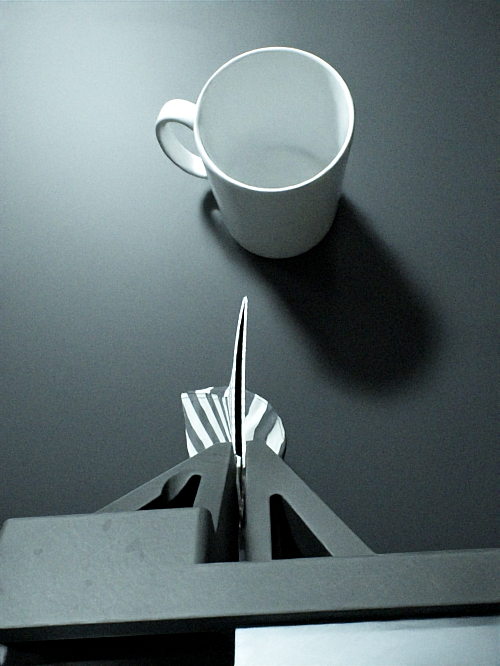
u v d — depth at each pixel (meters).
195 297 0.352
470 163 0.355
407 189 0.355
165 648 0.072
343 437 0.327
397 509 0.316
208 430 0.298
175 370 0.344
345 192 0.358
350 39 0.381
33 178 0.380
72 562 0.072
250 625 0.066
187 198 0.367
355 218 0.354
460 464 0.318
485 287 0.338
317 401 0.332
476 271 0.341
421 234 0.348
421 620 0.065
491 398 0.324
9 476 0.339
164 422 0.338
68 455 0.339
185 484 0.105
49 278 0.364
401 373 0.332
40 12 0.407
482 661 0.061
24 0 0.411
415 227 0.350
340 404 0.331
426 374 0.330
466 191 0.352
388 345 0.336
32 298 0.362
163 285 0.356
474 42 0.373
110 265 0.362
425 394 0.328
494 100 0.363
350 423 0.328
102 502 0.331
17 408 0.347
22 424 0.345
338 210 0.356
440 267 0.343
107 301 0.357
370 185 0.358
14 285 0.365
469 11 0.378
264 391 0.336
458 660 0.061
